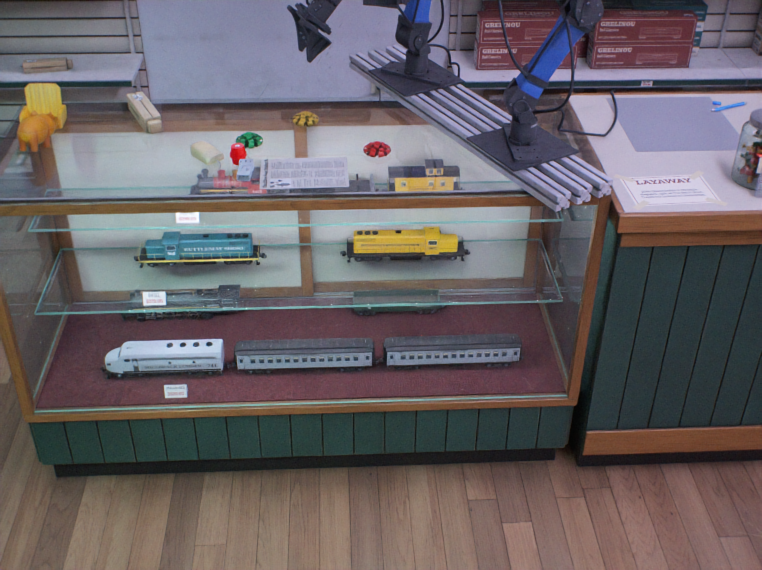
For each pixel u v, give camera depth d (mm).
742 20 4207
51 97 2530
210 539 2623
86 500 2730
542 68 2238
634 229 2273
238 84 4248
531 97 2268
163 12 4044
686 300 2476
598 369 2593
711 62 4126
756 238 2363
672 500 2763
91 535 2628
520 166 2278
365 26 4132
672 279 2434
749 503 2758
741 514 2724
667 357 2583
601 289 2521
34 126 2344
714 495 2781
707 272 2428
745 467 2874
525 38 3952
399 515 2702
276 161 2378
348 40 4163
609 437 2727
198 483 2789
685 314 2502
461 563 2570
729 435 2752
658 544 2632
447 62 4249
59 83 3869
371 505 2731
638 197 2321
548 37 2223
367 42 4174
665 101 2775
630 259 2391
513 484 2804
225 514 2695
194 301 2882
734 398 2686
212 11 4054
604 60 4028
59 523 2660
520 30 3931
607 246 2456
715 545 2633
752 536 2660
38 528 2645
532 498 2761
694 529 2677
